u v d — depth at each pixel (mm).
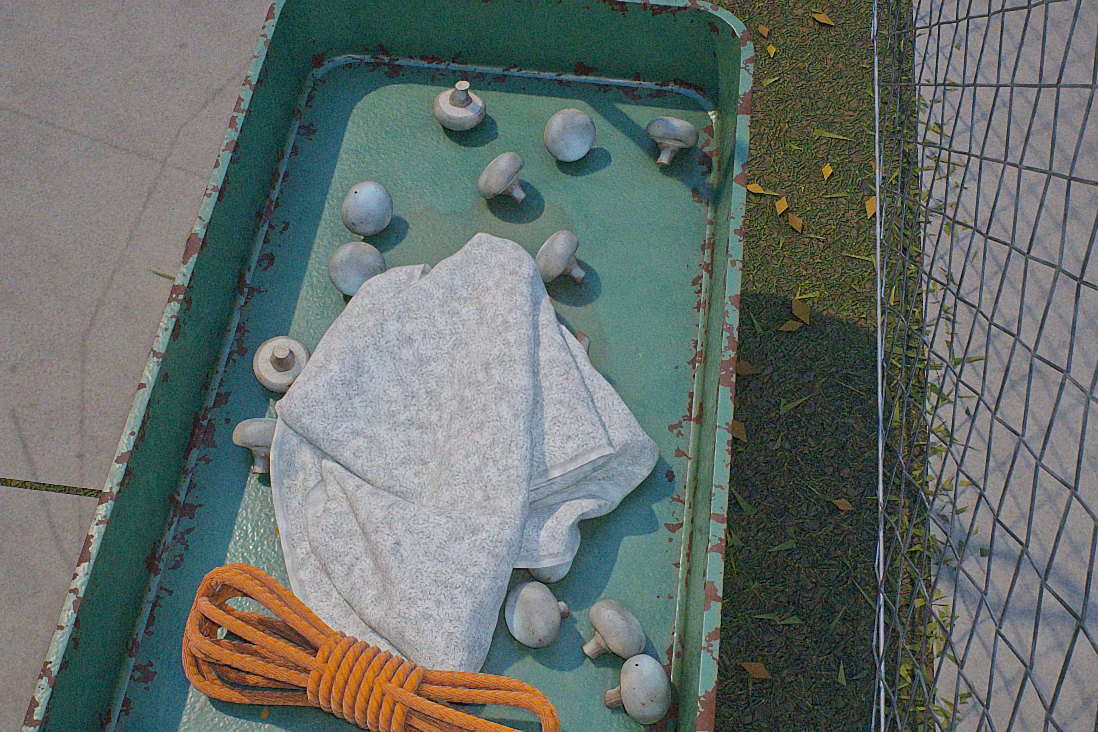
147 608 902
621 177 1111
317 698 824
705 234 1079
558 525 882
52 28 1491
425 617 853
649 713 834
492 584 857
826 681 1083
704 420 953
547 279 1028
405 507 871
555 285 1051
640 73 1162
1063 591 1125
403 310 943
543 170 1115
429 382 934
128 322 1273
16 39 1482
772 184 1369
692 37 1119
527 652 887
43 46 1475
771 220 1343
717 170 1111
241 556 924
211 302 988
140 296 1290
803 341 1264
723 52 1108
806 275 1306
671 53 1138
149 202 1354
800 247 1325
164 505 929
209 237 975
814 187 1367
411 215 1089
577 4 1107
